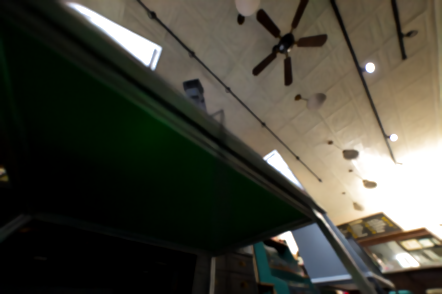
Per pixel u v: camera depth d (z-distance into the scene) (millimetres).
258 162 355
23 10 170
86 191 487
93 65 214
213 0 1664
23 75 247
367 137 2979
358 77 2212
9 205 820
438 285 2141
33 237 598
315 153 3275
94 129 320
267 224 671
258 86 2299
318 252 1658
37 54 226
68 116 299
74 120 305
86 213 597
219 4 1689
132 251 792
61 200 527
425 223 3560
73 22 183
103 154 371
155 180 445
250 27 1826
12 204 822
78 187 471
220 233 58
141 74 223
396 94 2382
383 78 2221
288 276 1836
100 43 197
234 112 2602
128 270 729
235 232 740
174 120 276
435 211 3537
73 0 282
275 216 614
